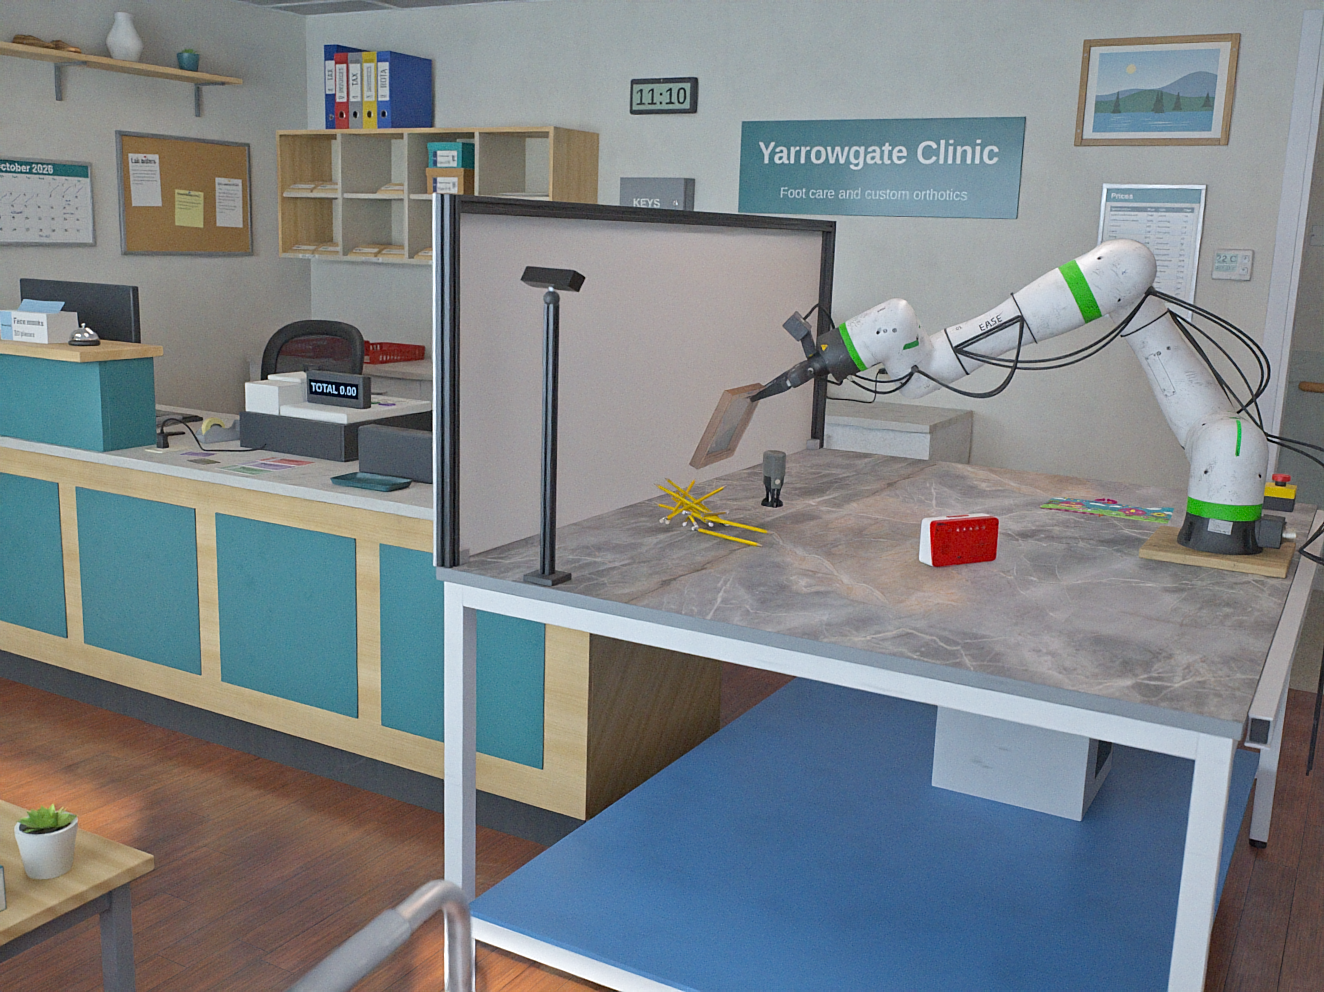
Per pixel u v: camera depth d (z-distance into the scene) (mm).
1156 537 2577
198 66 5523
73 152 5059
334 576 3282
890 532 2626
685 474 3019
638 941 2260
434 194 2121
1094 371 4504
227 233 5754
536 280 2091
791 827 2718
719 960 2209
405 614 3182
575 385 2560
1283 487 2980
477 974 2552
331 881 2895
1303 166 4080
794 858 2582
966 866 2572
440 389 2178
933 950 2262
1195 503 2488
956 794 2908
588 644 2928
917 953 2251
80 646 3857
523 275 2137
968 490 3105
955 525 2354
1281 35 4065
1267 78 4103
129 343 3774
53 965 2535
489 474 2347
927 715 3390
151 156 5357
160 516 3577
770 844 2638
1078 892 2483
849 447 4467
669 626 2036
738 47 4973
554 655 2980
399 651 3211
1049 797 2818
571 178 5198
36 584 3907
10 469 3892
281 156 5784
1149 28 4249
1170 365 2610
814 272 3535
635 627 2068
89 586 3781
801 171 4912
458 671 2269
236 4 5657
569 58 5350
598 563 2301
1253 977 2633
